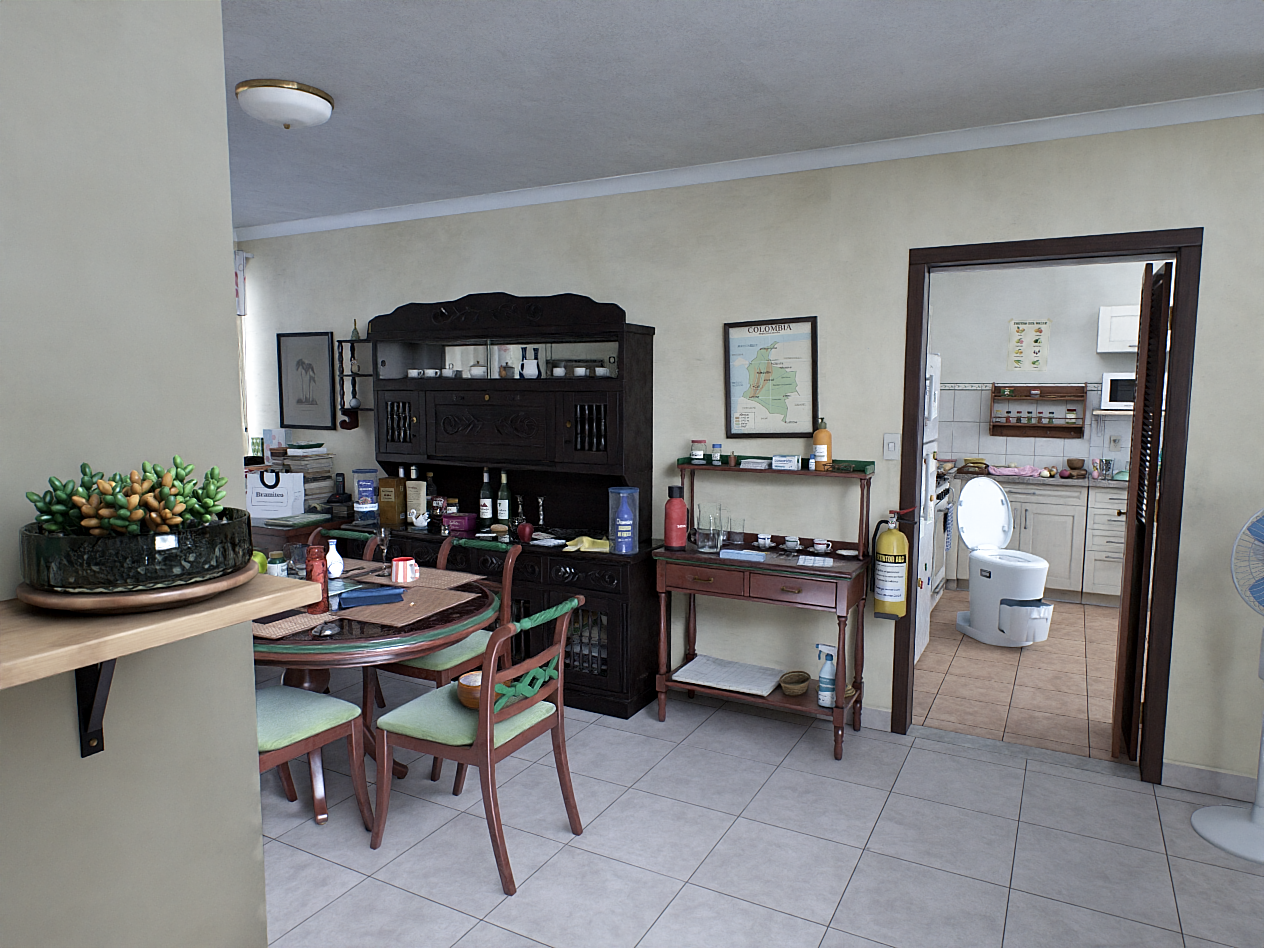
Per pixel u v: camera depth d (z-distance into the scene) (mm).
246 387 5470
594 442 3861
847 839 2773
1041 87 2774
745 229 3739
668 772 3253
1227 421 2957
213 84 1032
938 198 3342
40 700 895
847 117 3087
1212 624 3037
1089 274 6093
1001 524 5209
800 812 2949
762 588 3440
